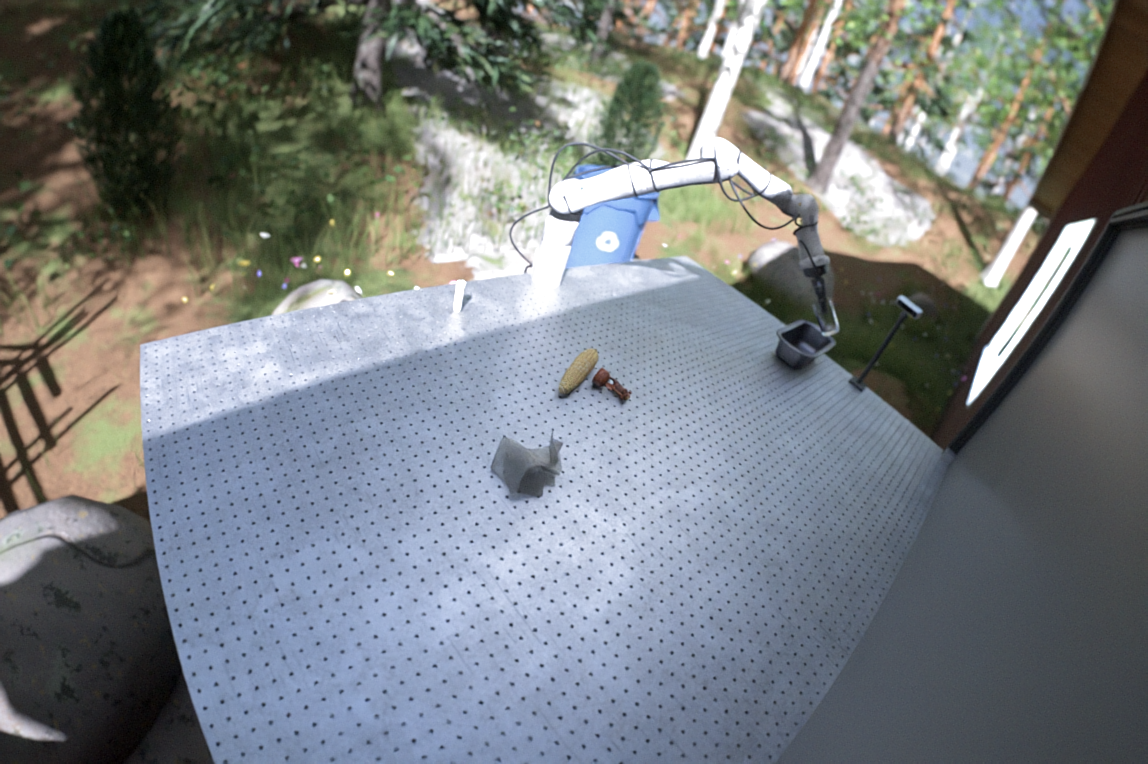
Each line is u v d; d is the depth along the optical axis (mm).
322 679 504
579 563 757
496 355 1125
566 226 1334
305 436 793
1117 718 136
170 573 524
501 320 1245
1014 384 1117
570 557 772
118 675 747
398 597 628
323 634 550
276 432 778
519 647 621
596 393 1114
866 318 4962
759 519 932
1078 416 516
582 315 1371
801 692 647
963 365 4941
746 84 12077
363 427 851
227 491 658
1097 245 845
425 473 814
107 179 2040
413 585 650
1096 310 705
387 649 564
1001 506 606
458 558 706
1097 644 199
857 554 915
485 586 682
